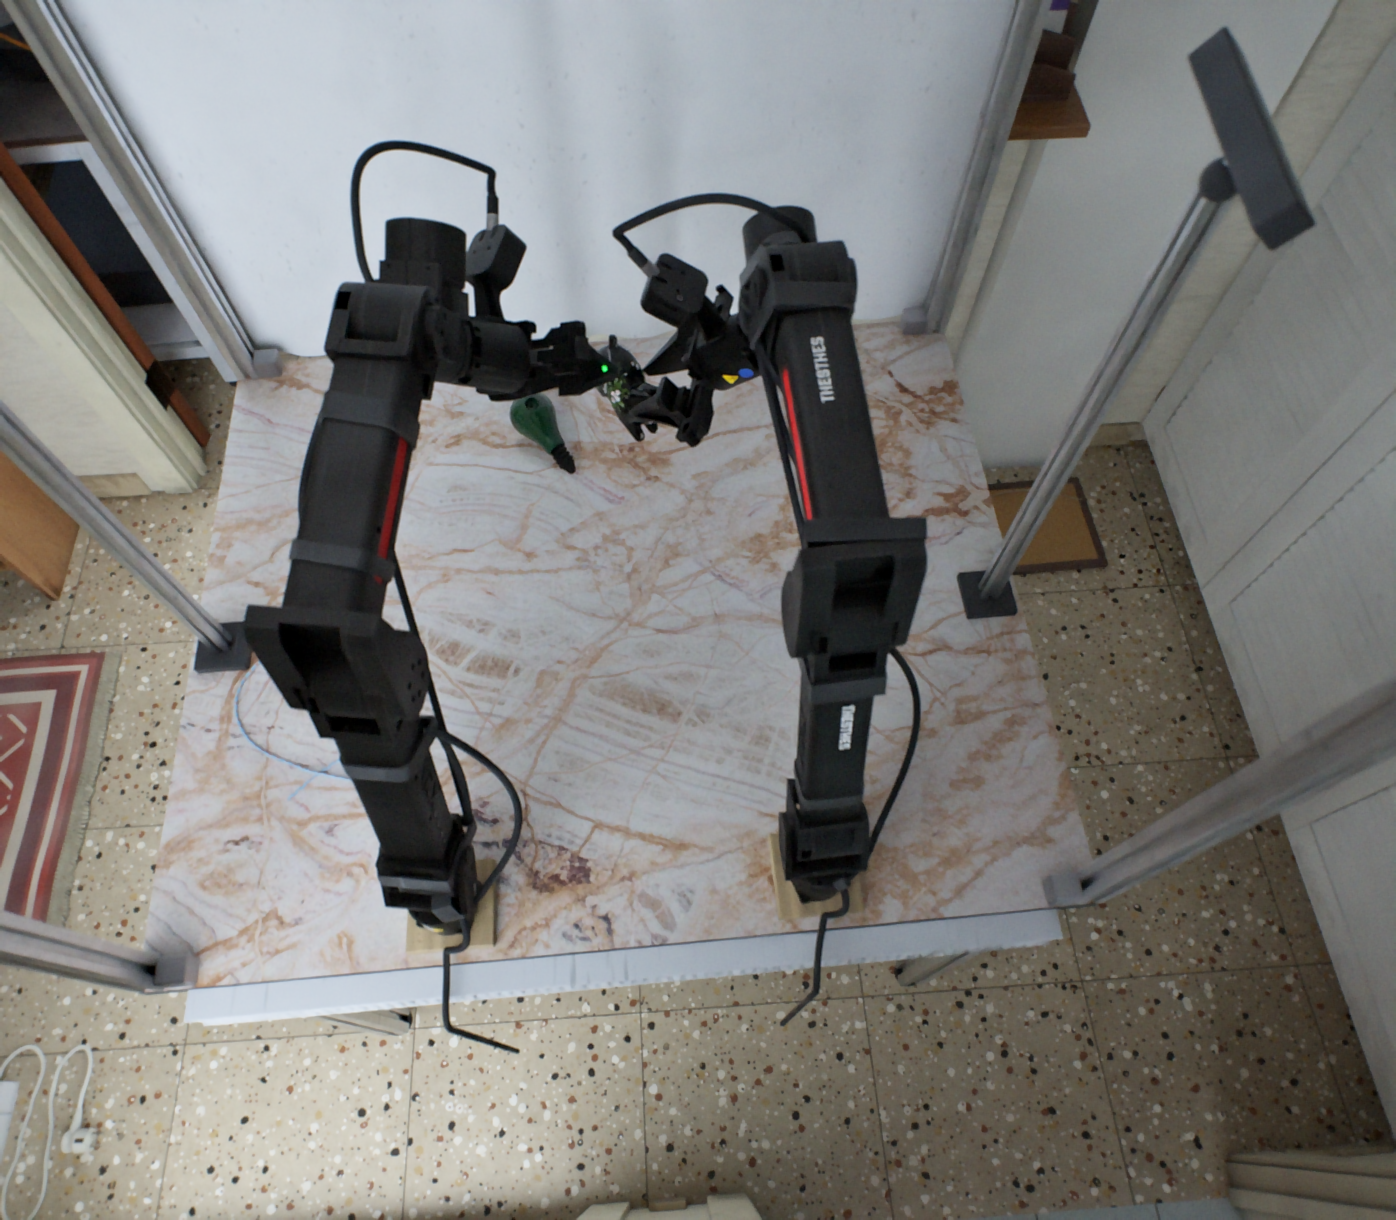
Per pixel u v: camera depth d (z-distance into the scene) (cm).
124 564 89.9
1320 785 61.2
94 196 222.9
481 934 93.1
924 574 62.2
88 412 191.2
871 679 70.0
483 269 76.1
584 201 111.9
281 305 120.9
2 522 186.0
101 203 221.8
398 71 95.7
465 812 85.1
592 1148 155.5
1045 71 124.0
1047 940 95.7
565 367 78.5
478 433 123.0
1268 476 171.9
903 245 121.5
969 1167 154.3
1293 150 155.1
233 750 103.1
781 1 93.3
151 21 89.7
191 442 213.5
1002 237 164.3
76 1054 161.7
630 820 99.7
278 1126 156.8
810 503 64.1
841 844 85.0
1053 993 166.6
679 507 117.8
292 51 93.8
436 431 123.2
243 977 92.4
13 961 73.9
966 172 110.4
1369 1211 120.6
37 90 175.6
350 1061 161.4
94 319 177.1
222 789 101.1
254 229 110.6
